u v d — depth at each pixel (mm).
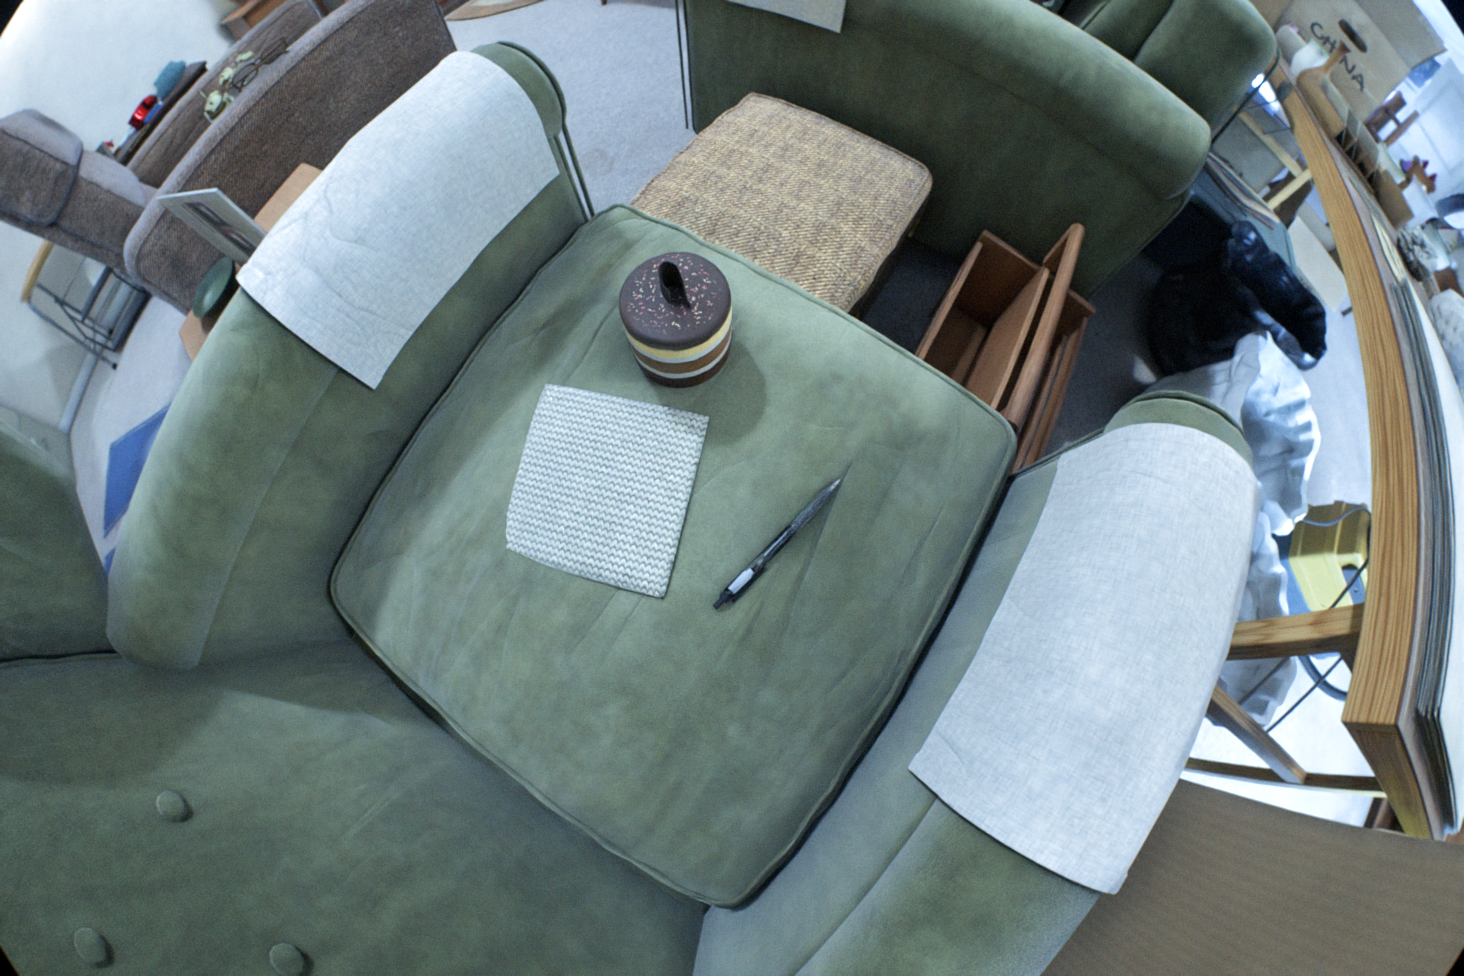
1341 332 1018
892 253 639
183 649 236
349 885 210
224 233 352
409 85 639
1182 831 191
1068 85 383
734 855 335
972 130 539
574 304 431
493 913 275
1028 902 165
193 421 220
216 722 230
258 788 219
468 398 413
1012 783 201
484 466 392
